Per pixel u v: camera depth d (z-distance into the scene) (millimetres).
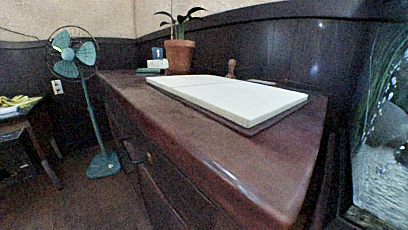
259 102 155
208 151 87
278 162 79
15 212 549
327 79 321
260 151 89
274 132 114
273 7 358
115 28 1098
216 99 157
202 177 86
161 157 174
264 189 61
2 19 581
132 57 1289
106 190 841
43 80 847
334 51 290
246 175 69
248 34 455
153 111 148
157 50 770
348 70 277
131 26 1181
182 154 99
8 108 483
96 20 972
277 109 140
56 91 940
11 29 608
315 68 336
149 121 137
